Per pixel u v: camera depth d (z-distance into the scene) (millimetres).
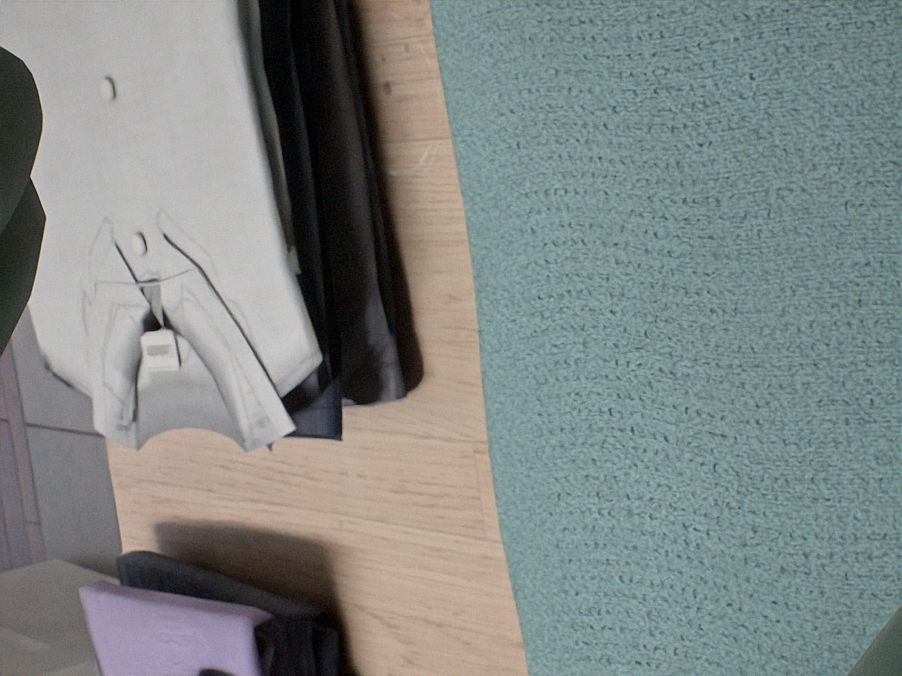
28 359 3599
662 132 829
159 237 1051
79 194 1099
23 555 3760
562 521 923
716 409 833
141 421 1114
